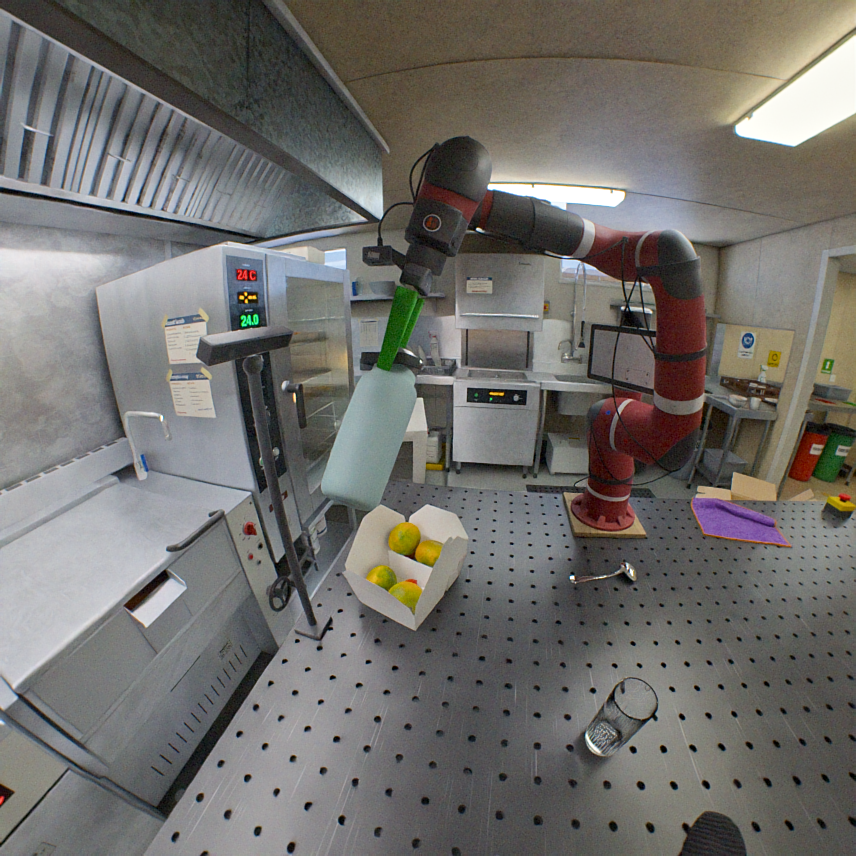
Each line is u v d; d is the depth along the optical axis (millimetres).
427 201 363
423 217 370
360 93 881
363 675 493
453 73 784
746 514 796
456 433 2869
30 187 502
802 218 1295
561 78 755
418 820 274
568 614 602
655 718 365
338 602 660
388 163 1518
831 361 2315
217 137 889
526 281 2366
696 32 466
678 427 551
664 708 371
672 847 206
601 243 536
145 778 535
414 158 1466
